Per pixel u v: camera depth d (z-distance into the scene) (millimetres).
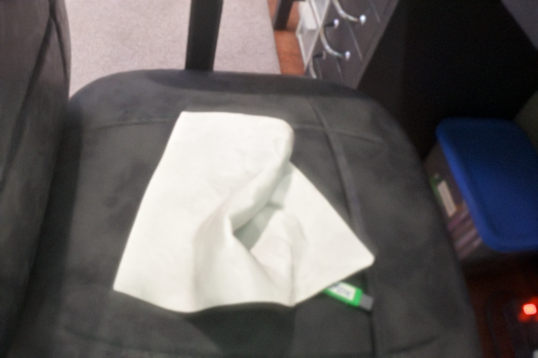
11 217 307
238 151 453
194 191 450
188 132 506
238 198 383
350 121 532
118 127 530
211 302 344
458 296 388
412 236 427
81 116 551
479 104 861
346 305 378
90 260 417
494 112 873
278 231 402
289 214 430
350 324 367
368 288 392
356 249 394
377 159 492
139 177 478
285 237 398
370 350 351
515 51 751
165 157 493
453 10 707
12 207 309
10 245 305
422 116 904
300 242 414
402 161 496
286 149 444
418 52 782
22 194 329
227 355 356
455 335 360
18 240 322
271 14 1444
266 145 441
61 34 447
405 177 479
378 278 395
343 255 393
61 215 456
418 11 718
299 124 530
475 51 764
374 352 352
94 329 373
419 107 886
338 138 512
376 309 377
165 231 431
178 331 369
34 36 359
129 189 469
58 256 424
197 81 589
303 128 524
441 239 431
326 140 509
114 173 484
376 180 472
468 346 355
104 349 364
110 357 357
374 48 789
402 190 465
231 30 1378
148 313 380
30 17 351
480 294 804
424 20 729
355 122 531
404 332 360
